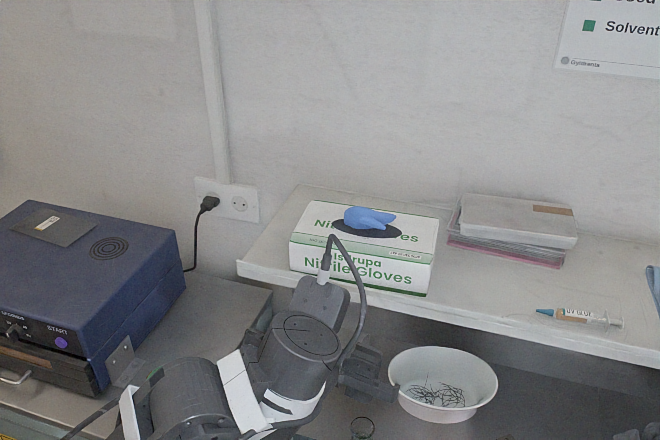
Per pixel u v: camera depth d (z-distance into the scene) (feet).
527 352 3.583
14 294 3.156
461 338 3.697
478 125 2.977
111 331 3.211
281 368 1.390
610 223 3.042
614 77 2.631
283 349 1.377
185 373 1.420
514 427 3.307
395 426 3.314
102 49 3.477
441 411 3.201
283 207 3.322
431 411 3.239
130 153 3.884
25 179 4.395
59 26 3.484
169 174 3.875
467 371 3.454
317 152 3.392
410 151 3.190
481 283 2.753
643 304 2.627
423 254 2.597
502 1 2.606
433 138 3.101
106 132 3.848
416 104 3.023
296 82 3.179
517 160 3.015
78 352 3.063
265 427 1.354
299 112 3.280
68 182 4.253
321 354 1.408
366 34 2.899
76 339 2.995
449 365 3.496
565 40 2.601
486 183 3.148
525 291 2.704
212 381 1.436
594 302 2.639
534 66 2.721
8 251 3.490
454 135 3.052
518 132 2.928
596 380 3.529
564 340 2.452
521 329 2.497
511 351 3.621
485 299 2.657
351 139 3.269
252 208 3.761
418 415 3.335
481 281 2.766
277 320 1.457
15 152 4.259
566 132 2.847
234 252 4.094
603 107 2.722
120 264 3.387
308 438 3.194
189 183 3.862
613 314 2.571
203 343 3.599
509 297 2.668
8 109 4.029
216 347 3.571
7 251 3.490
